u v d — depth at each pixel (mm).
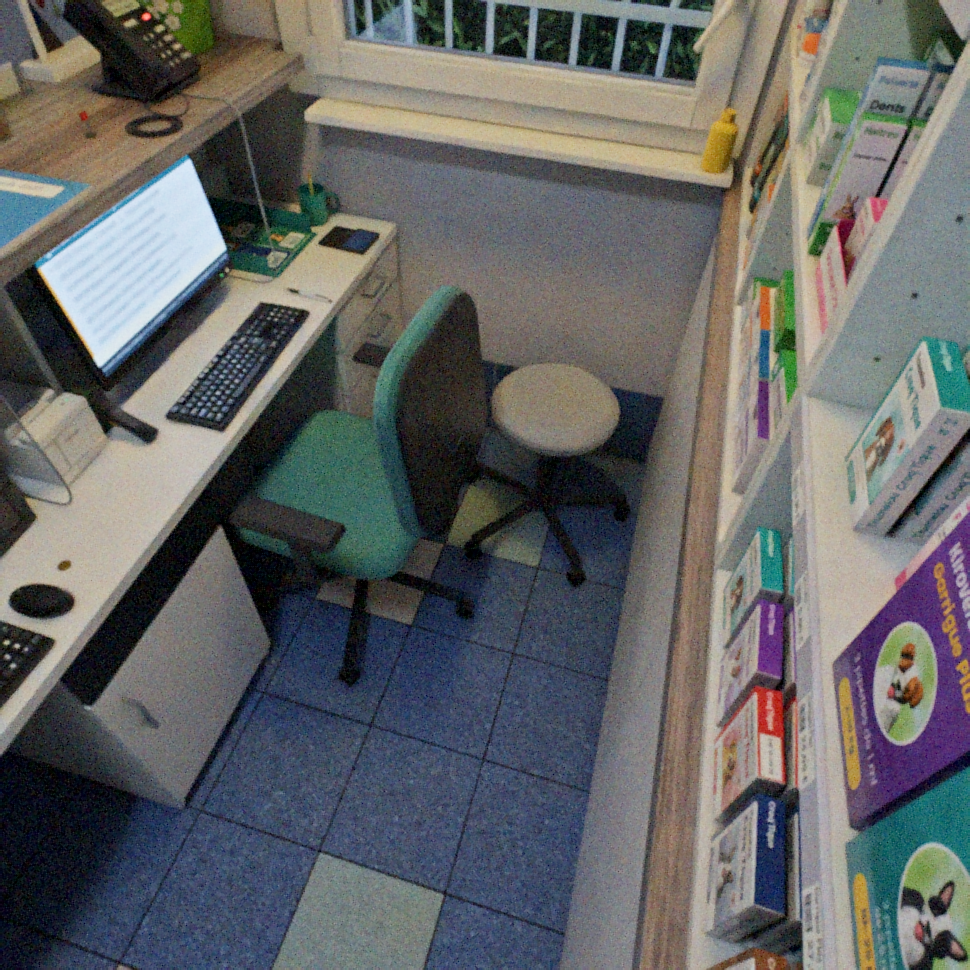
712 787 673
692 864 645
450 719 1794
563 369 1959
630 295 1988
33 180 1169
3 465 1303
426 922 1492
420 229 2023
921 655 347
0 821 1596
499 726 1786
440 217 1976
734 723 646
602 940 926
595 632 1981
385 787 1675
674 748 717
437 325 1276
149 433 1369
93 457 1346
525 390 1891
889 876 329
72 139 1309
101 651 1168
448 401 1391
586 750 1753
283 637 1934
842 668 435
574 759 1736
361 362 1752
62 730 1353
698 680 769
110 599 1156
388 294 2102
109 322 1354
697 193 1730
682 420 1491
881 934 325
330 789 1667
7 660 1044
